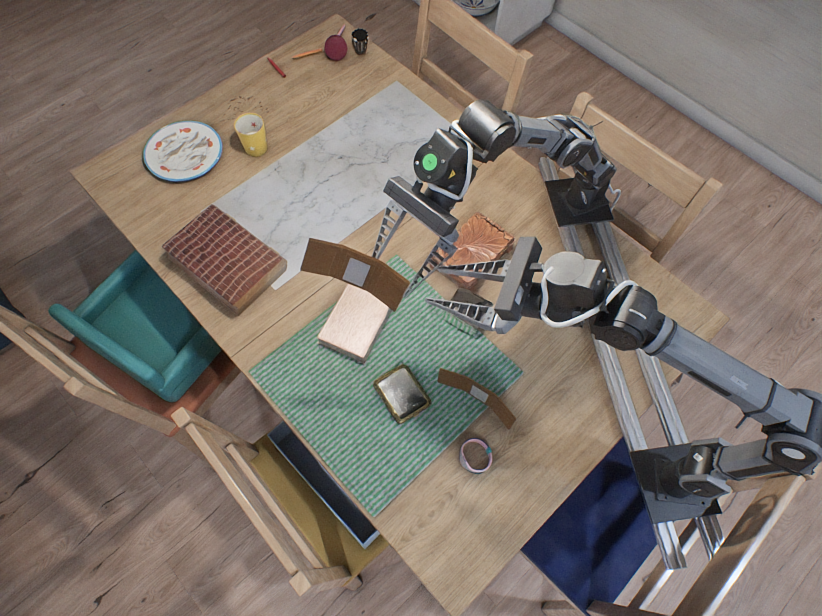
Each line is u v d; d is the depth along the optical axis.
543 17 2.843
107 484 1.932
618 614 1.215
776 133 2.427
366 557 1.404
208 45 2.837
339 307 1.353
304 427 1.257
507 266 0.920
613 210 1.627
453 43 2.862
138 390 1.580
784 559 1.854
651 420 2.045
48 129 2.594
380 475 1.215
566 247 1.455
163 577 1.812
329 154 1.592
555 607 1.633
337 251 1.018
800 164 2.433
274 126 1.634
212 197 1.526
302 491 1.469
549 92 2.725
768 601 1.802
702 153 2.573
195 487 1.930
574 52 2.842
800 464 0.817
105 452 1.977
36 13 2.919
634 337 0.780
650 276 1.435
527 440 1.254
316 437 1.248
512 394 1.299
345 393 1.292
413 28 2.906
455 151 0.854
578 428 1.267
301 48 1.770
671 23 2.470
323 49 1.770
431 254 0.988
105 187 1.536
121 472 1.949
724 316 1.389
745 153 2.570
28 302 2.221
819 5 2.042
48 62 2.773
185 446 1.653
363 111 1.661
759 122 2.451
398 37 2.877
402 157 1.590
